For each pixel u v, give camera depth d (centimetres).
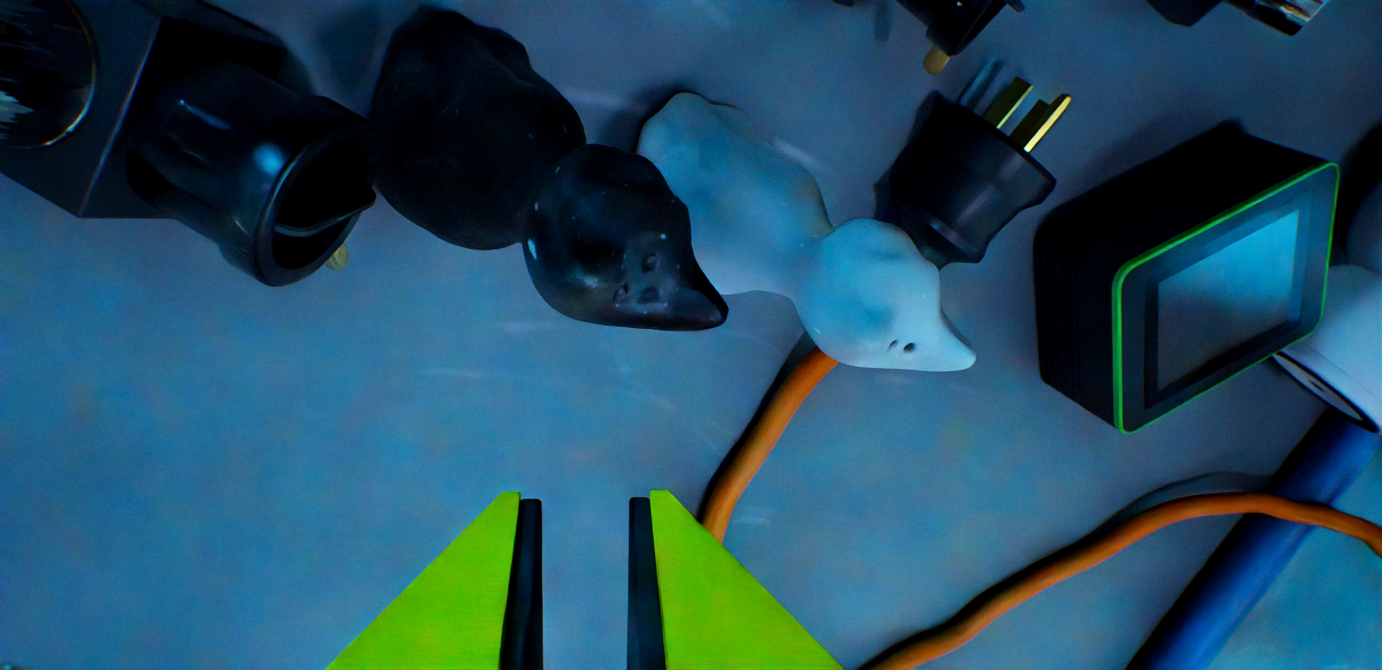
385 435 33.4
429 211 27.3
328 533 33.9
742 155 29.9
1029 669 53.7
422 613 9.4
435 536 35.6
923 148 38.0
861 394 41.5
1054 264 41.8
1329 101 46.2
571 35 30.9
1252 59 43.3
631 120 32.7
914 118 37.3
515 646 9.3
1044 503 49.0
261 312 30.2
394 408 33.1
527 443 35.7
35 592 30.7
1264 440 54.4
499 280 32.9
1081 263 40.3
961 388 43.7
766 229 28.9
